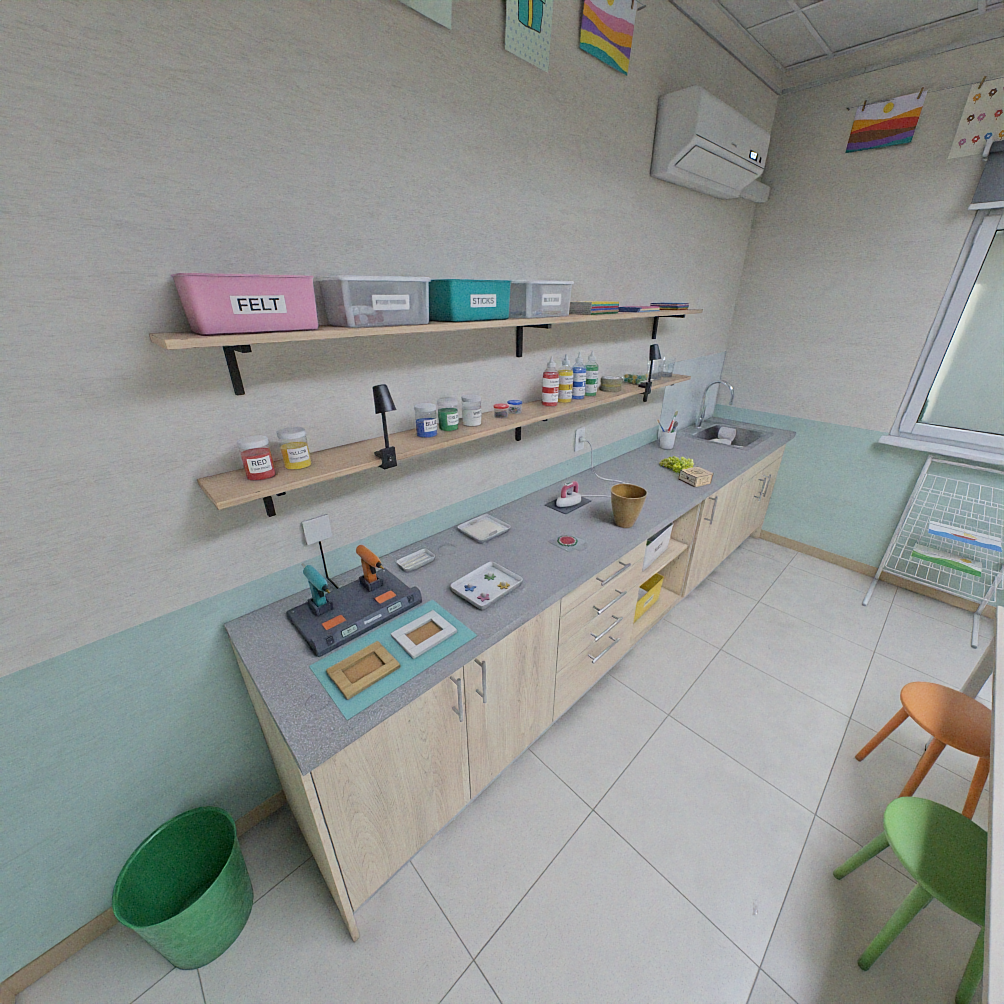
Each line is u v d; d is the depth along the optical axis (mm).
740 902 1420
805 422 3057
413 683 1110
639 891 1446
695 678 2243
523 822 1633
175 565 1178
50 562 1000
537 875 1485
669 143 1940
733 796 1719
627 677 2248
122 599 1118
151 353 1009
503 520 1901
